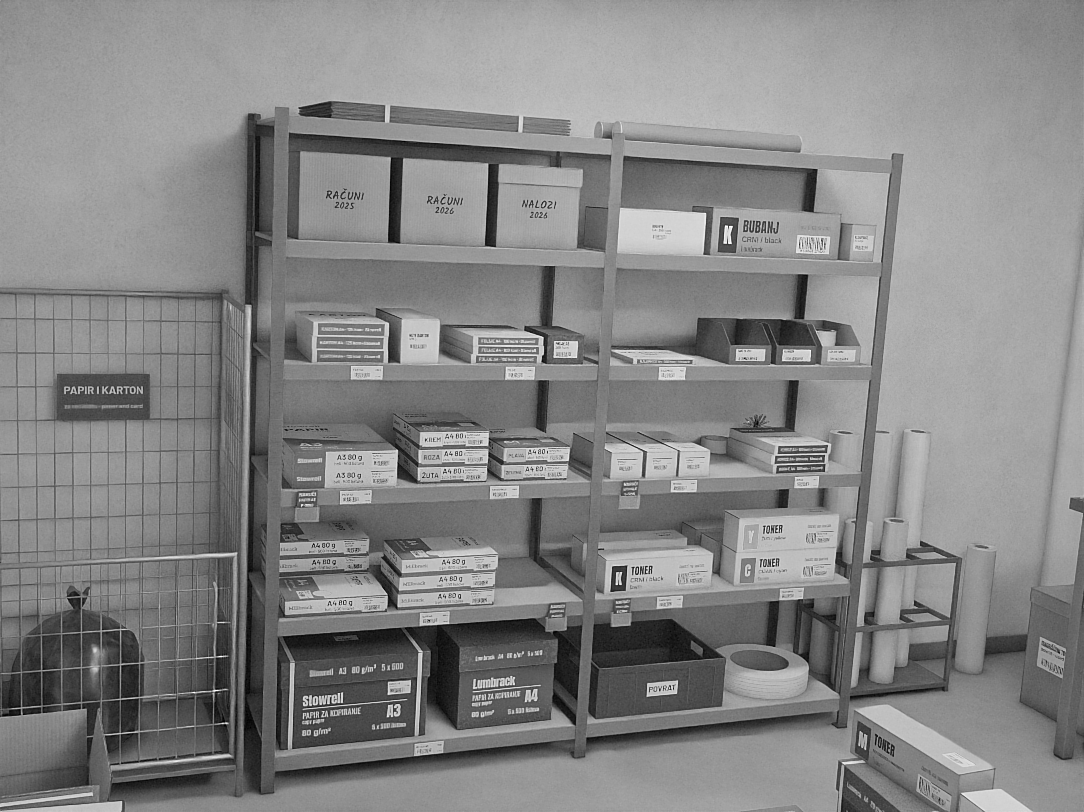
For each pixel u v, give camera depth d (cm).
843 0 454.5
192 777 382.9
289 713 377.4
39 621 393.5
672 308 451.6
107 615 400.4
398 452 401.6
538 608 396.4
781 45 448.9
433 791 382.3
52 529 390.2
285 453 376.0
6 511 384.6
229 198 391.7
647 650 462.2
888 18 462.2
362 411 418.1
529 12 414.9
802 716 454.0
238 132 389.3
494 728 402.4
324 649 386.1
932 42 470.4
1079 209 507.4
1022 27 483.1
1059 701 430.9
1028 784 410.4
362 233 360.5
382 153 405.9
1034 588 471.5
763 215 407.6
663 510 464.4
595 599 403.4
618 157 379.6
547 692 409.0
